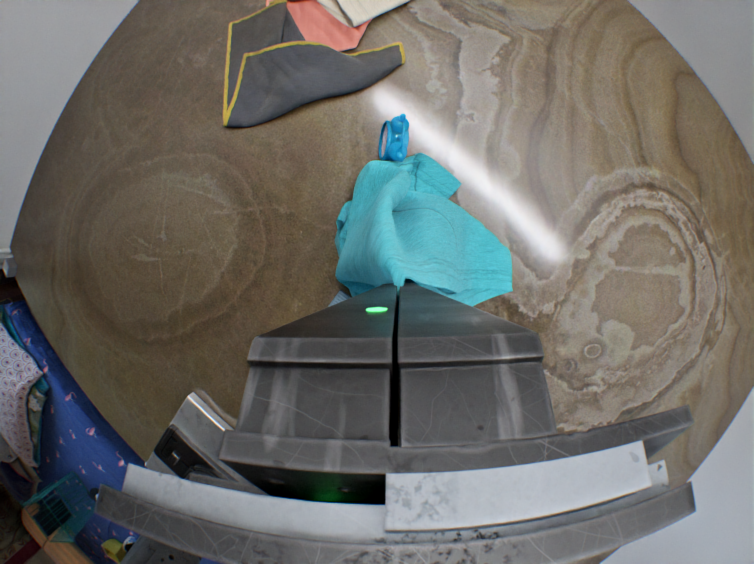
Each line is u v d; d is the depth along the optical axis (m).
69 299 0.427
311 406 0.055
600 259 0.357
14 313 0.840
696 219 0.335
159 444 0.410
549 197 0.355
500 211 0.362
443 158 0.360
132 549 0.216
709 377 0.357
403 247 0.222
